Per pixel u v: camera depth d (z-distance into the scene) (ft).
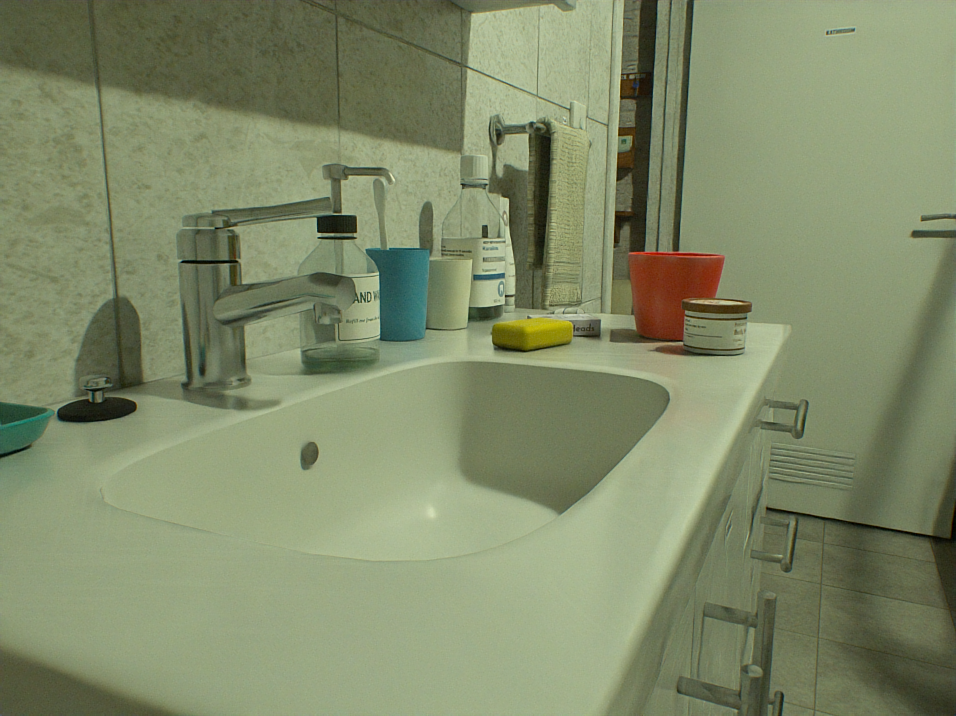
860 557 7.387
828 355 8.001
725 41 7.987
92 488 1.238
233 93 2.243
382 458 2.191
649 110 8.936
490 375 2.415
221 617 0.833
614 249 9.374
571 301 4.328
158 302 2.059
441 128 3.399
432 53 3.284
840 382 7.989
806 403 2.997
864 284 7.742
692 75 8.189
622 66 8.983
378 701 0.690
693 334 2.521
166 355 2.099
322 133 2.635
